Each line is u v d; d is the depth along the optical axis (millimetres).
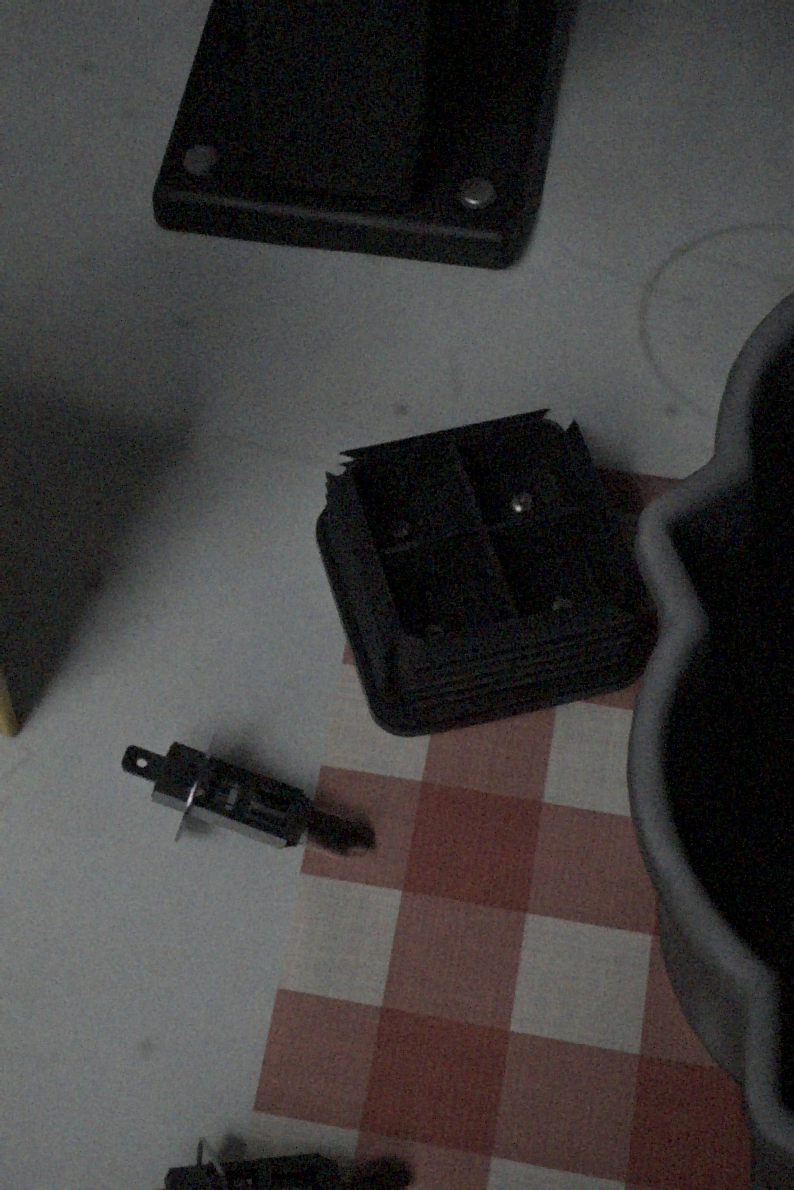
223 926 415
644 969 405
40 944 415
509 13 507
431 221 497
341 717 438
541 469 455
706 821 378
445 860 419
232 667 448
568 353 490
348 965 408
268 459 478
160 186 508
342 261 509
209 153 509
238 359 494
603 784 427
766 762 407
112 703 444
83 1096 397
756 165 520
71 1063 401
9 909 419
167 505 472
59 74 550
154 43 555
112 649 452
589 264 505
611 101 535
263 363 493
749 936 391
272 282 507
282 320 500
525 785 427
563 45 547
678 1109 389
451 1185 383
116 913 418
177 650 451
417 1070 395
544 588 438
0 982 411
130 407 488
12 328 503
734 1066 345
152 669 448
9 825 429
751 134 526
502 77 522
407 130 477
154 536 467
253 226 507
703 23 549
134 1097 397
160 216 512
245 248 513
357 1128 390
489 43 515
